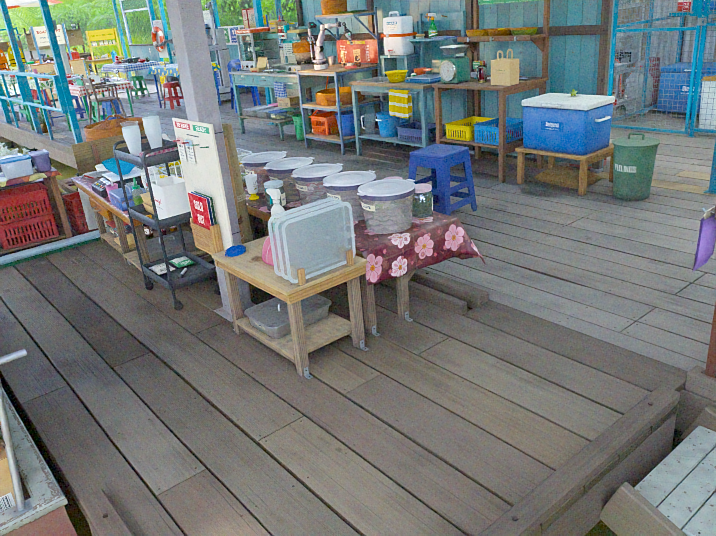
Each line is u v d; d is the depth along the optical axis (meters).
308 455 2.314
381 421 2.483
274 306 3.116
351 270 2.794
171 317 3.482
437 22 6.219
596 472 2.082
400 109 5.867
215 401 2.688
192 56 2.902
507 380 2.643
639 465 2.319
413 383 2.682
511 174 5.518
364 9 6.614
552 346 2.854
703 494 2.132
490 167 5.796
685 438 2.402
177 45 2.921
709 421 2.427
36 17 45.499
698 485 2.171
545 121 4.866
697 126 6.570
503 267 3.710
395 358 2.881
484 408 2.480
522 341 2.919
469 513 1.992
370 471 2.207
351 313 2.934
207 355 3.057
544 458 2.190
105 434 2.580
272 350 3.053
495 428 2.362
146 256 3.908
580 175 4.758
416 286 3.451
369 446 2.333
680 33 7.327
